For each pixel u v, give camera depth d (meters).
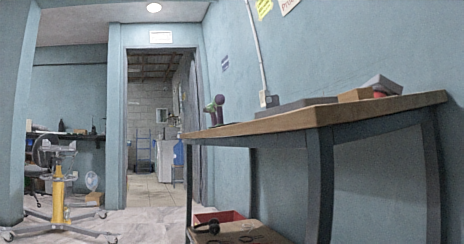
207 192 2.310
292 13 1.007
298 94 0.990
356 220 0.470
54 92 3.569
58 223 1.619
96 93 3.492
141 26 3.019
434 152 0.224
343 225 0.527
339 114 0.270
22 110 2.009
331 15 0.709
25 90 2.086
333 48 0.718
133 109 5.987
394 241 0.284
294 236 0.825
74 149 1.749
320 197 0.269
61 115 3.445
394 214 0.319
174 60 4.819
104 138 3.252
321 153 0.291
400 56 0.378
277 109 0.450
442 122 0.227
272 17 1.223
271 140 0.467
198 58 2.799
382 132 0.273
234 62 1.901
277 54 1.198
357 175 0.527
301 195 0.860
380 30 0.455
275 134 0.451
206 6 2.581
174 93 5.613
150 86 6.124
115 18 2.946
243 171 1.623
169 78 6.132
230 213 1.659
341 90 0.673
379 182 0.415
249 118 1.593
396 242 0.276
